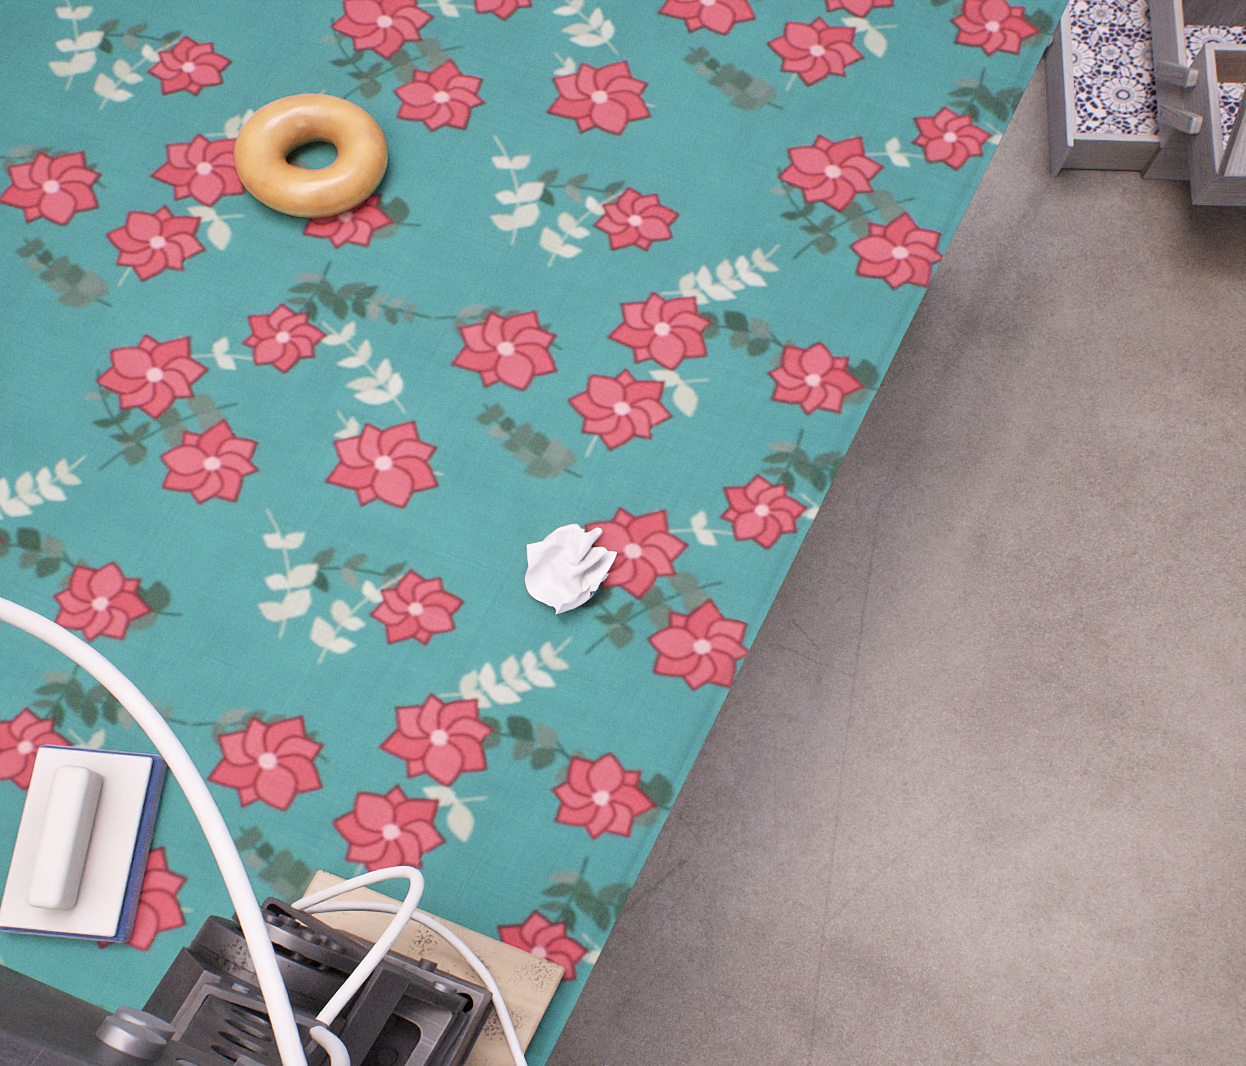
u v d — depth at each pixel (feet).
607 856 2.423
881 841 4.756
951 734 4.859
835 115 2.836
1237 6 5.278
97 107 2.837
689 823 4.771
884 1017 4.597
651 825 2.438
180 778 1.049
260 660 2.518
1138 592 5.003
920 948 4.658
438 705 2.496
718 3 2.910
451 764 2.467
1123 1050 4.570
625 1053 4.564
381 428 2.644
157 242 2.752
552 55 2.874
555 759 2.470
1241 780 4.817
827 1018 4.595
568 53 2.875
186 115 2.832
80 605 2.546
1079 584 5.011
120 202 2.777
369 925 2.332
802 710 4.881
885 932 4.672
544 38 2.885
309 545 2.579
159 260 2.741
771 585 2.560
